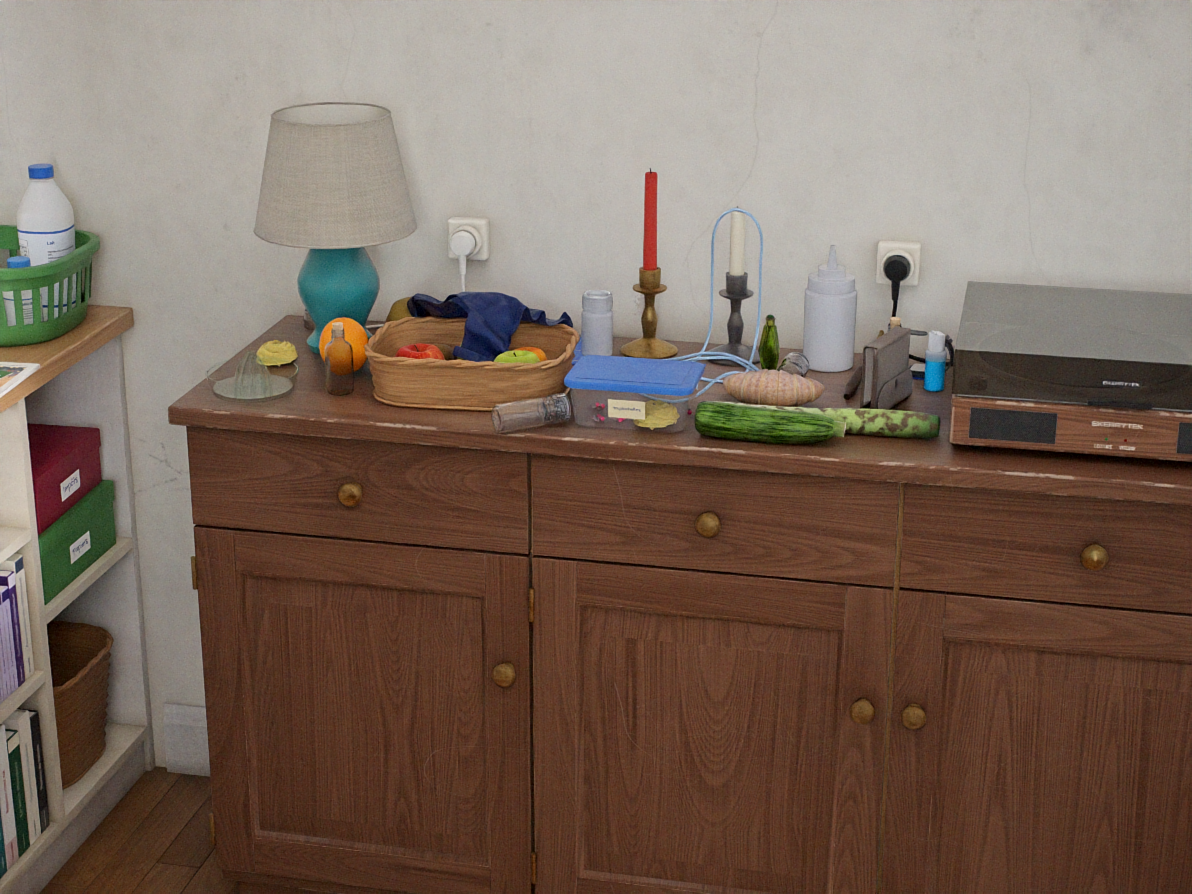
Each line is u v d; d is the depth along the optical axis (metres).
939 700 2.766
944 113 2.965
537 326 2.985
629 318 3.176
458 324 3.001
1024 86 2.927
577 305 3.188
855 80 2.978
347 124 2.919
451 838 3.015
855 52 2.964
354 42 3.126
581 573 2.820
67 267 3.140
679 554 2.778
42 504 3.199
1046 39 2.899
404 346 2.889
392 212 2.979
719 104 3.033
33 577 3.149
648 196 3.004
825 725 2.823
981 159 2.975
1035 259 3.007
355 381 2.960
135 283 3.345
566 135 3.101
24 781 3.190
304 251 3.260
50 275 3.122
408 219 3.017
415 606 2.900
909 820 2.835
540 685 2.893
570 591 2.833
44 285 3.122
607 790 2.928
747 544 2.751
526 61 3.076
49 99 3.269
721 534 2.754
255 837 3.089
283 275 3.282
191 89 3.210
